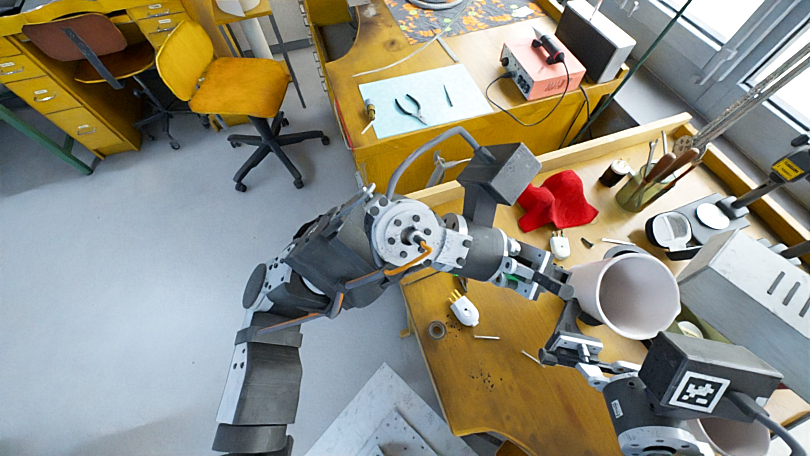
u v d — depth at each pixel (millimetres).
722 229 634
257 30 1829
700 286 369
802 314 331
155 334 1502
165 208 1846
